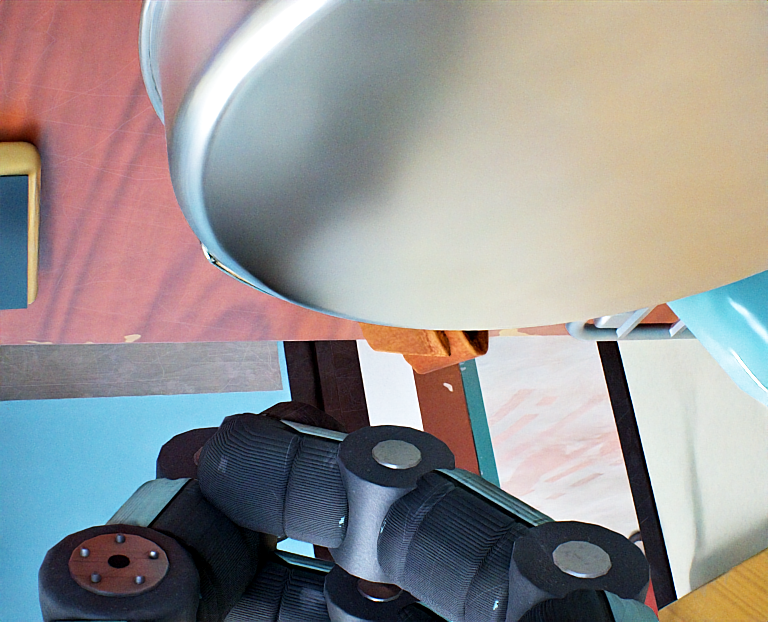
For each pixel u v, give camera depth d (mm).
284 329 451
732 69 216
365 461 257
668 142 233
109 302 414
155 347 1935
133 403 1892
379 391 2090
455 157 227
